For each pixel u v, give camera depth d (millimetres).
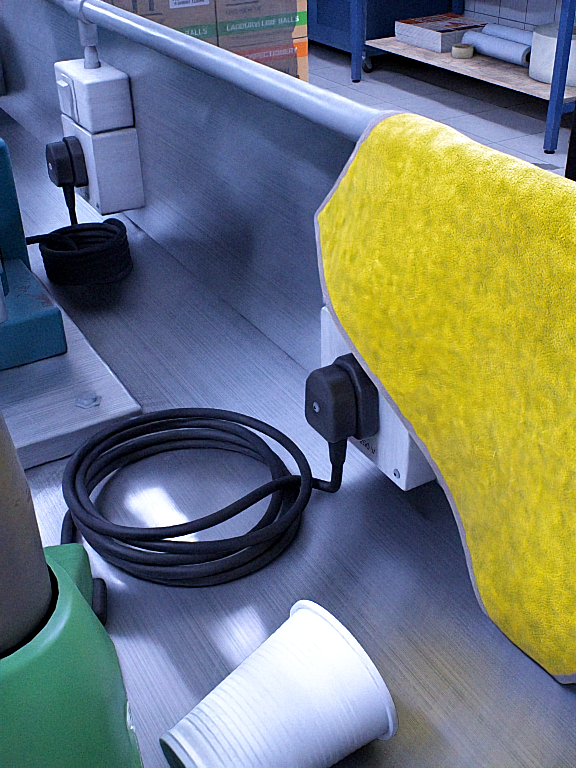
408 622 469
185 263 845
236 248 732
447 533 526
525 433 414
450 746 406
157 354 712
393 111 465
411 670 443
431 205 426
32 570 263
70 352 674
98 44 885
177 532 486
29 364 660
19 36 1136
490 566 451
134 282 825
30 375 647
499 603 446
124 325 754
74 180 883
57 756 272
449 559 508
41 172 1093
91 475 557
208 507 552
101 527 493
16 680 260
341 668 371
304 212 615
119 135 853
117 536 490
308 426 622
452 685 434
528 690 431
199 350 716
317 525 535
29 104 1189
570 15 3463
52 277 823
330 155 564
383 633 463
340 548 518
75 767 279
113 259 813
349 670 371
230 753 354
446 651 452
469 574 498
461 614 473
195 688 437
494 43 4265
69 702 274
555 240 367
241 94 647
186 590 493
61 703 272
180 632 467
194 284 818
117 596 490
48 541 529
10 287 683
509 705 424
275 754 357
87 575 448
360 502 552
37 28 1055
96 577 503
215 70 605
